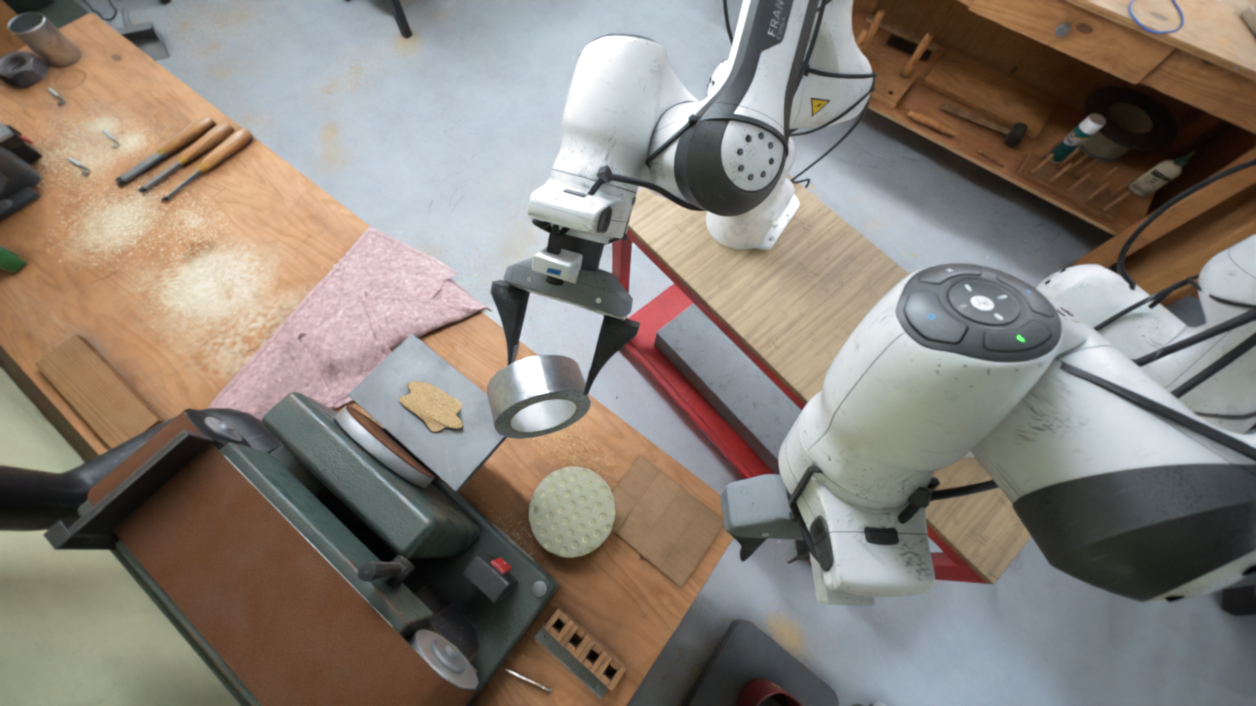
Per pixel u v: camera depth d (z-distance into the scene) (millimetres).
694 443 1667
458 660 447
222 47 2349
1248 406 530
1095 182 1859
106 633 627
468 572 655
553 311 1848
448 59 2359
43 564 646
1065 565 255
